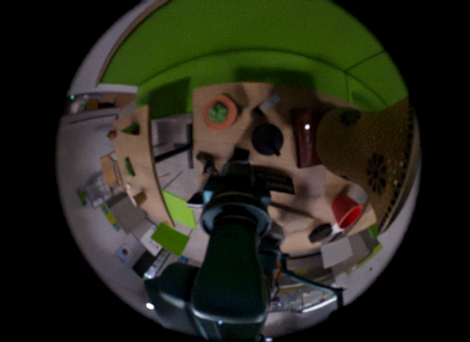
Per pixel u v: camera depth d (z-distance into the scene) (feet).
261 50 1.215
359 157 0.194
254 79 1.434
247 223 0.250
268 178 0.831
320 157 0.463
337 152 0.315
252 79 1.440
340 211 0.646
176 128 3.588
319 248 4.405
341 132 0.284
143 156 1.167
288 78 1.316
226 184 0.369
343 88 1.062
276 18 0.419
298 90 0.649
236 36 0.903
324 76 1.116
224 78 1.504
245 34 0.848
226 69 1.443
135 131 1.081
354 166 0.226
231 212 0.396
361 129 0.182
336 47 0.461
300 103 0.679
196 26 0.570
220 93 0.771
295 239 1.112
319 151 0.455
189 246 6.790
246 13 0.405
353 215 0.591
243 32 0.802
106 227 2.375
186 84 1.628
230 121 0.644
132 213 5.078
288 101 0.696
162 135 3.810
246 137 0.843
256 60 1.305
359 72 0.586
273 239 0.877
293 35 0.664
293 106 0.700
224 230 0.214
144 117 0.978
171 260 8.165
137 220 5.409
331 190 0.821
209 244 0.184
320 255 4.145
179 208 2.714
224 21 0.555
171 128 3.630
